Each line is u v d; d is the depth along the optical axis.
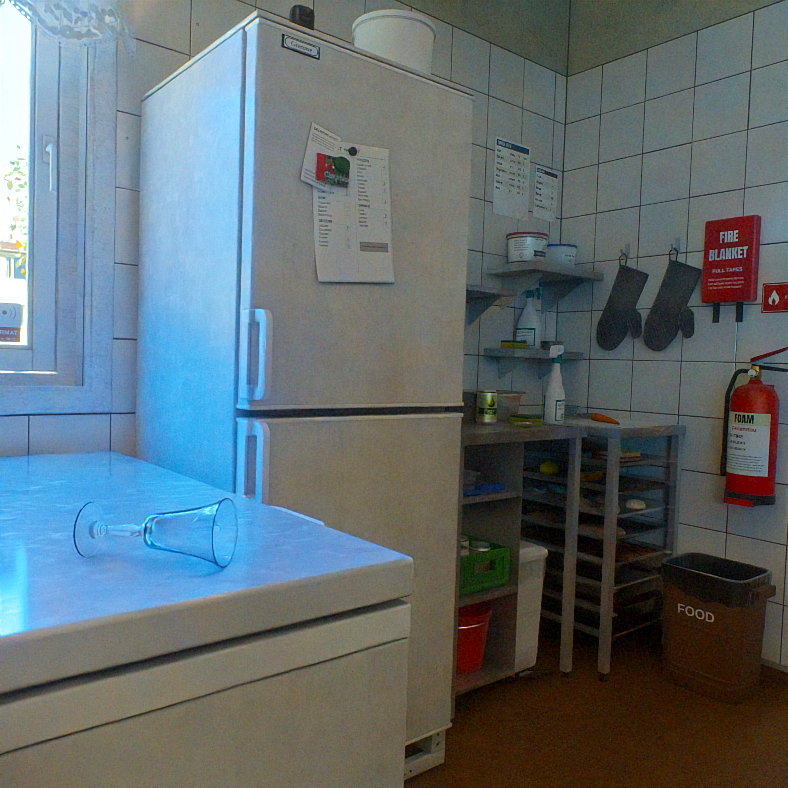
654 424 2.522
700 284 2.565
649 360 2.725
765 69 2.389
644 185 2.738
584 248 2.952
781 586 2.351
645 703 2.224
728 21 2.486
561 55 2.996
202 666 0.747
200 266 1.582
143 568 0.838
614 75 2.841
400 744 0.932
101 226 1.841
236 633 0.768
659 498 2.691
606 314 2.830
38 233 1.820
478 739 1.977
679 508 2.628
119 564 0.851
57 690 0.660
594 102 2.914
